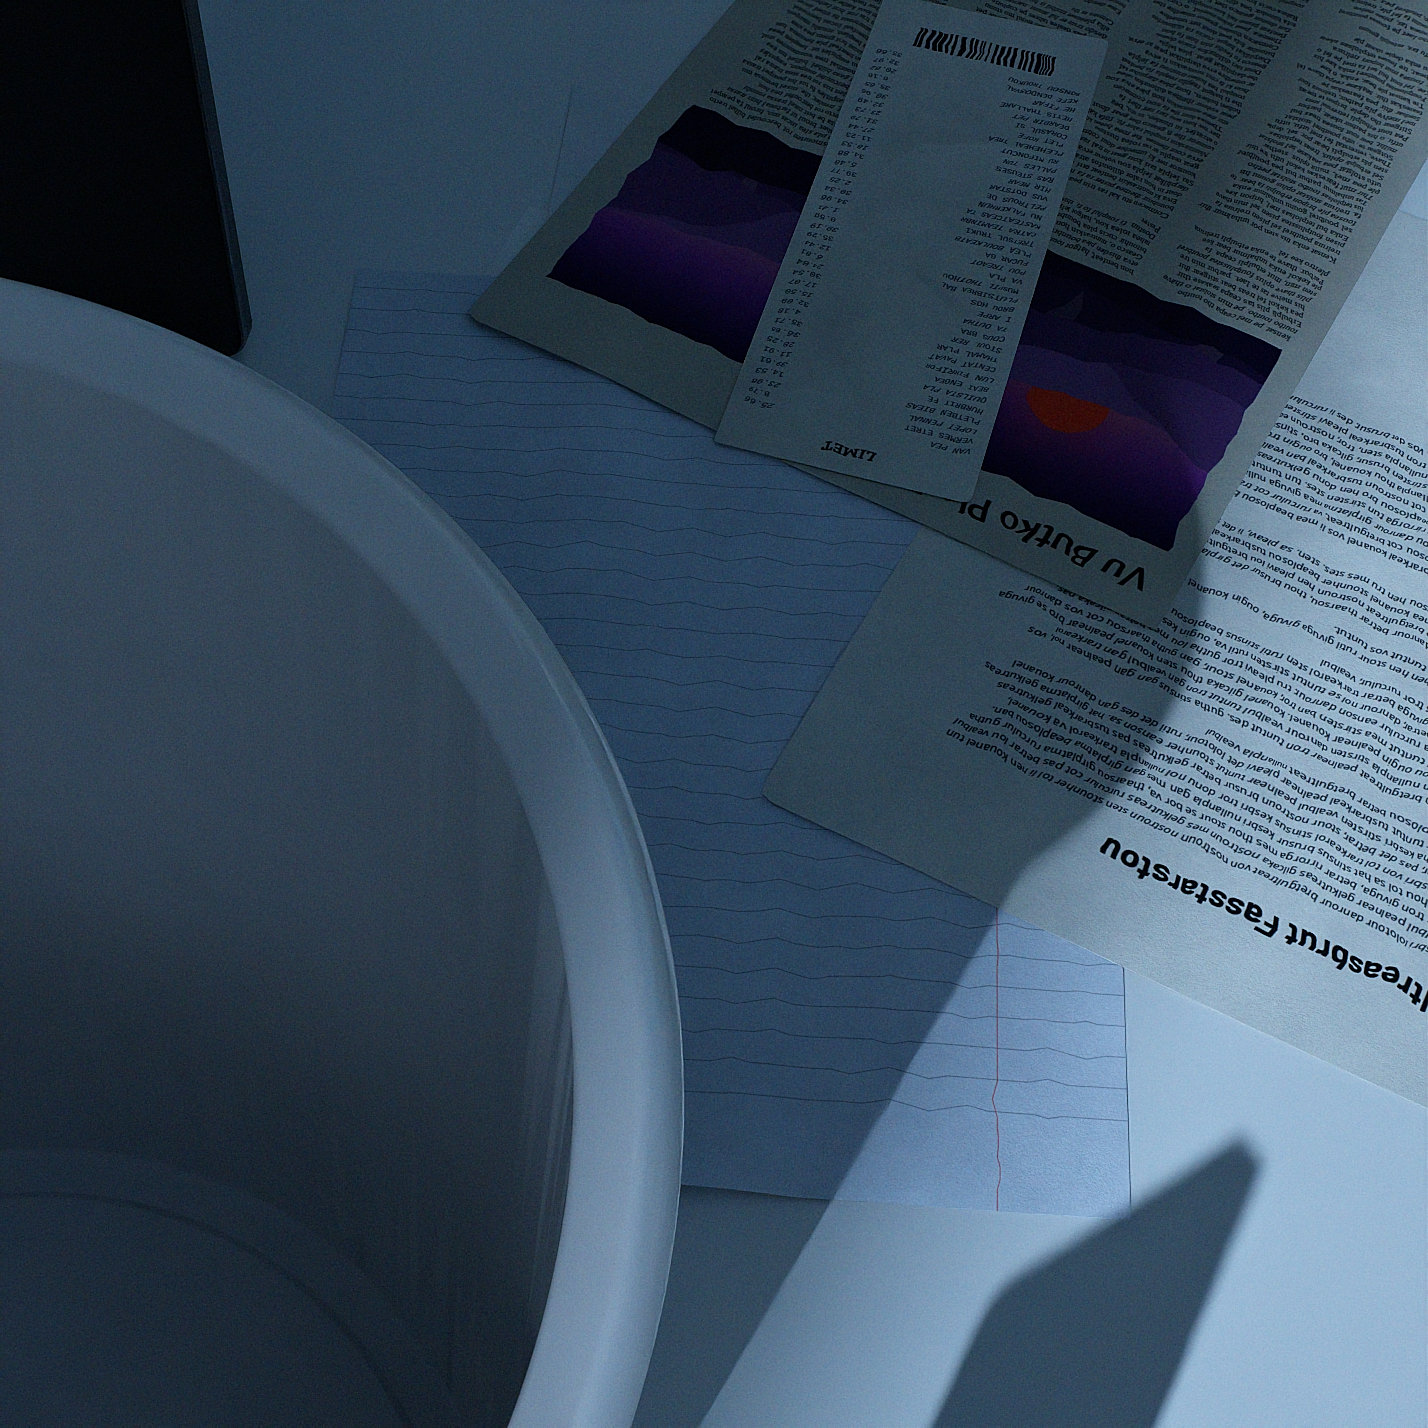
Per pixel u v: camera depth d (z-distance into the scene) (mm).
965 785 646
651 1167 305
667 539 686
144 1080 552
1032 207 759
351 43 793
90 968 519
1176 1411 560
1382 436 715
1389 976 620
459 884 389
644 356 720
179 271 692
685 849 634
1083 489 699
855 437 707
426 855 399
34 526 409
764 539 688
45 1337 558
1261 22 810
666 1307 570
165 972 511
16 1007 535
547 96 783
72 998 530
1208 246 753
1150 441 710
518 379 717
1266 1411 560
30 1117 572
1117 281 744
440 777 376
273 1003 498
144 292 702
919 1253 579
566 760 337
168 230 679
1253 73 796
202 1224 575
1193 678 667
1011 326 732
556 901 330
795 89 786
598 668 661
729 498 695
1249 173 770
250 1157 563
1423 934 627
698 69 790
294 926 468
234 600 399
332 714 401
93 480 394
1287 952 623
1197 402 718
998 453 706
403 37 796
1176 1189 589
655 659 664
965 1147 592
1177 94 790
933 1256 578
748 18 804
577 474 696
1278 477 705
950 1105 598
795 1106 597
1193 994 616
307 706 406
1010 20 806
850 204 758
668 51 795
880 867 632
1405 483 706
